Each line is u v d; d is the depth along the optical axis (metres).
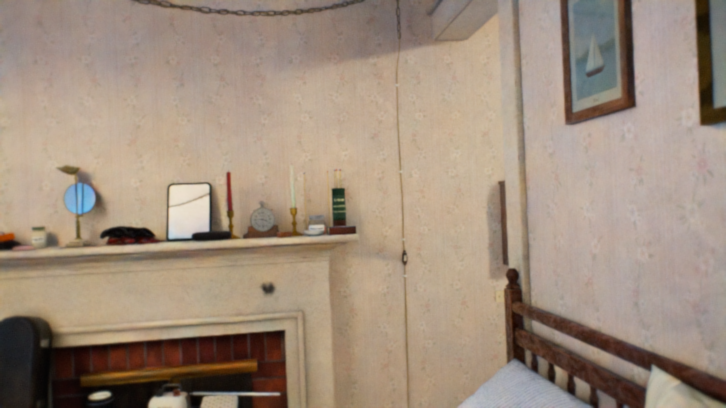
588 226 1.380
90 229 2.363
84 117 2.362
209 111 2.445
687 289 1.052
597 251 1.346
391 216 2.572
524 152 1.714
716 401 0.896
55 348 2.319
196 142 2.435
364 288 2.549
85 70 2.364
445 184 2.614
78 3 2.362
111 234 2.225
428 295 2.597
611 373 1.233
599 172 1.324
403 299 2.578
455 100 2.625
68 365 2.326
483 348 2.638
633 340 1.221
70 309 2.255
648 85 1.138
